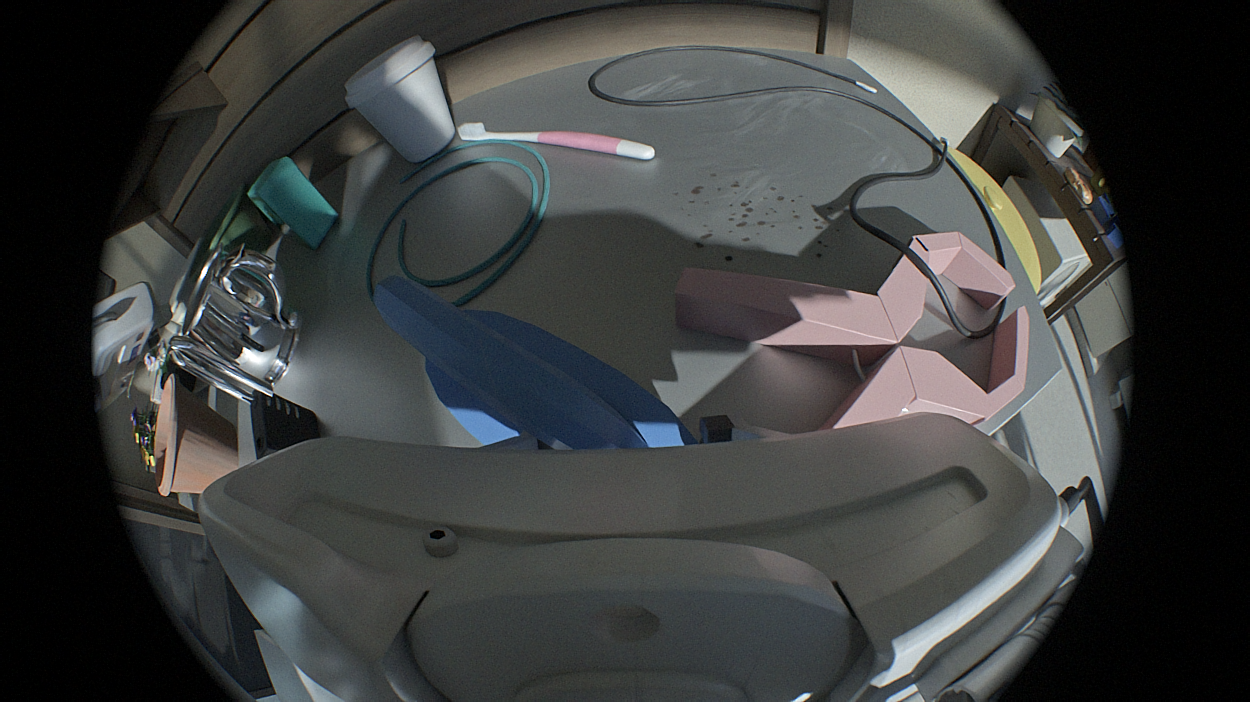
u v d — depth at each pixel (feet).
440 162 0.954
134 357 0.275
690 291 0.533
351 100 0.636
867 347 0.493
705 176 0.760
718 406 0.577
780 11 0.876
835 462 0.223
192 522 1.843
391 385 0.684
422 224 0.850
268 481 0.172
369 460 0.259
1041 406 2.173
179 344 0.250
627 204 0.756
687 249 0.692
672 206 0.737
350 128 1.076
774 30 0.980
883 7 0.731
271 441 0.474
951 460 0.174
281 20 0.401
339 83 0.843
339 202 1.028
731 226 0.699
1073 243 0.944
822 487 0.196
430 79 0.746
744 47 1.045
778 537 0.169
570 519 0.196
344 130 1.069
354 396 0.691
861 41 0.996
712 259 0.676
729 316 0.552
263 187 0.623
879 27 0.865
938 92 1.127
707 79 0.939
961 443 0.189
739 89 0.900
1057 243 1.001
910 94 1.231
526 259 0.740
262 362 0.659
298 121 0.887
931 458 0.187
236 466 0.677
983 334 0.498
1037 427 2.110
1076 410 1.810
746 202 0.718
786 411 0.555
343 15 0.561
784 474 0.221
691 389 0.594
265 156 0.925
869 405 0.428
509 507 0.208
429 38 0.849
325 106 0.905
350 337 0.756
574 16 0.930
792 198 0.708
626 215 0.745
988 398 0.374
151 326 0.300
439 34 0.849
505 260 0.749
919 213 0.652
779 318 0.511
